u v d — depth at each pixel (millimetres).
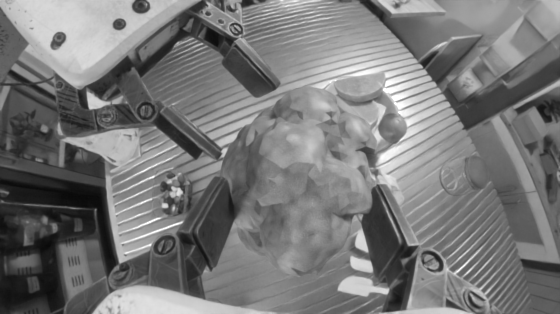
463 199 453
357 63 610
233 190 107
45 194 520
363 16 701
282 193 83
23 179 413
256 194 90
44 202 504
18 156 411
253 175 90
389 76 588
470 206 444
